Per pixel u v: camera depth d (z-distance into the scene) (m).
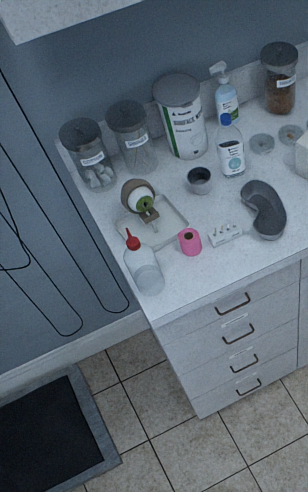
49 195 1.503
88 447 2.041
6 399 2.128
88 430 2.068
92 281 1.890
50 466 2.013
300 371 2.210
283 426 2.115
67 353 2.150
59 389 2.139
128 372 2.219
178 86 1.320
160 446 2.089
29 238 1.592
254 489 2.017
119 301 2.063
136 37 1.260
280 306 1.580
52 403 2.116
